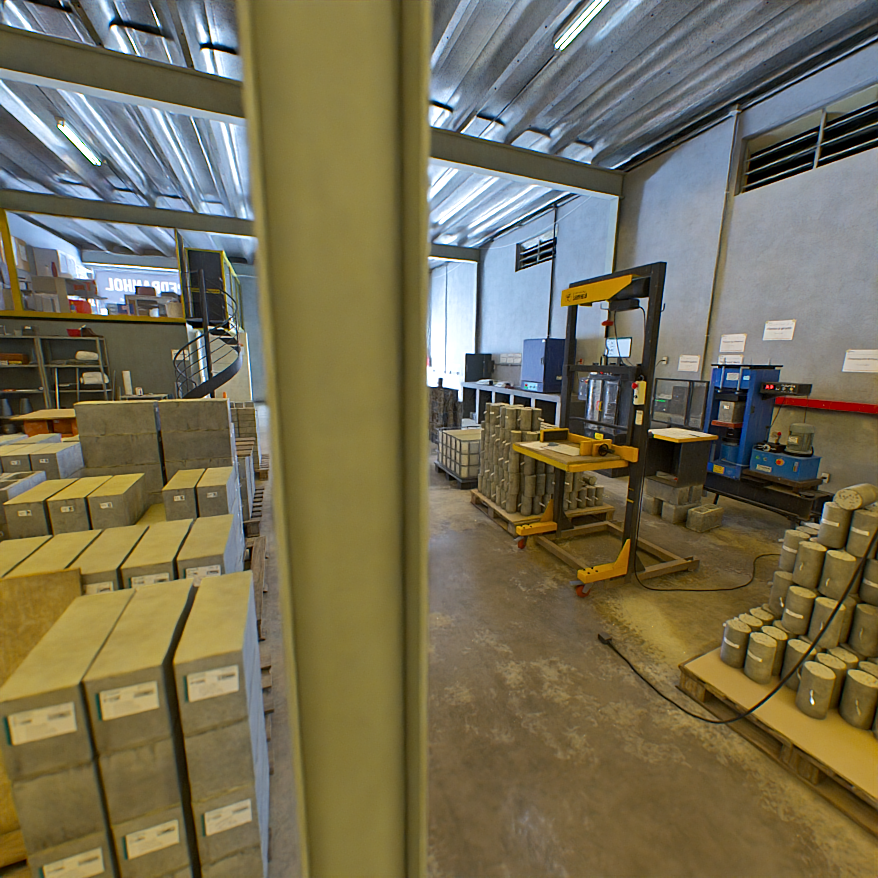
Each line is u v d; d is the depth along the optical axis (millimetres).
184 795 1030
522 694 2013
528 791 1561
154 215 8271
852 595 1915
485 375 10820
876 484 3910
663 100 4904
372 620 665
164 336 8558
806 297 4332
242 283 13485
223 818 1038
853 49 3848
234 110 4453
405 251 562
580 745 1750
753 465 3859
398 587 672
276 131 491
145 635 1014
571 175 6113
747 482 3827
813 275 4264
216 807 1026
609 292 2770
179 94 4256
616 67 4400
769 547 3645
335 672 658
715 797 1549
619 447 2829
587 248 7274
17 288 7570
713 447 4174
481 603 2750
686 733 1814
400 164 550
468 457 5029
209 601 1157
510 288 9711
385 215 555
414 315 544
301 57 486
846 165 3968
